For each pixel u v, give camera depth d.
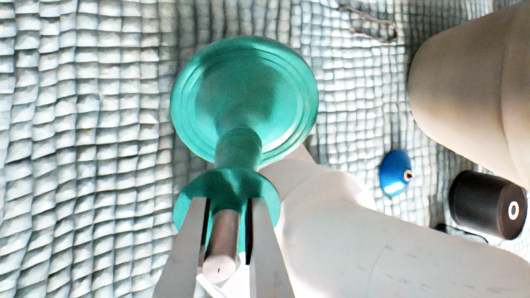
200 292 0.393
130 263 0.358
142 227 0.365
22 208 0.311
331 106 0.504
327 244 0.339
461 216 0.609
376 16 0.558
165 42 0.387
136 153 0.367
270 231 0.194
